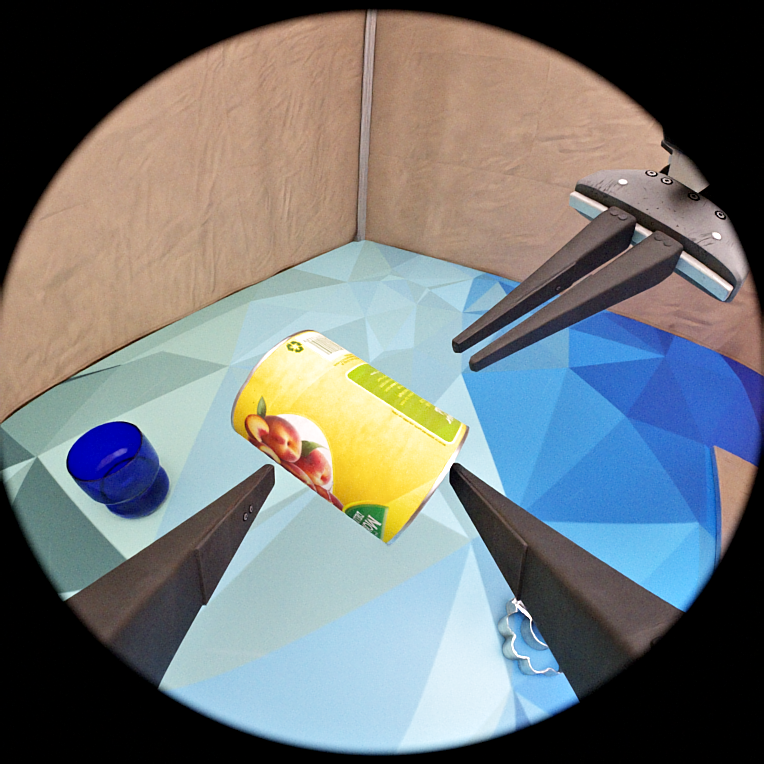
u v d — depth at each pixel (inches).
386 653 11.32
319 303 30.46
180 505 15.14
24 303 16.77
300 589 12.88
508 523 3.99
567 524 15.60
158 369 22.31
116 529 13.86
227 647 11.00
